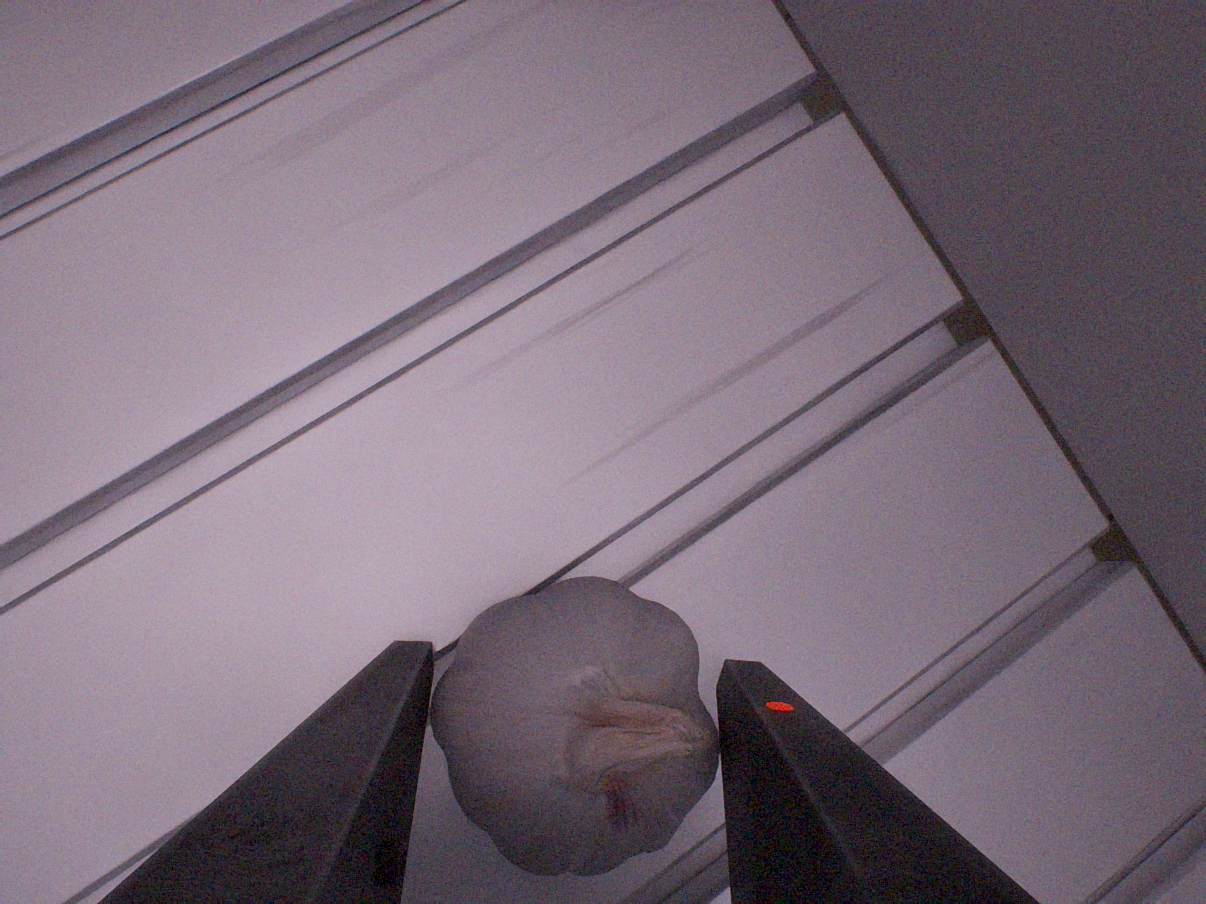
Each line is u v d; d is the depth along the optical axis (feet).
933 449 0.723
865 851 0.351
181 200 0.646
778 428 0.708
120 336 0.630
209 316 0.641
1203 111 0.500
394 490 0.650
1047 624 0.730
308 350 0.650
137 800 0.602
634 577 0.676
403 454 0.654
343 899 0.340
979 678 0.715
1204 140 0.508
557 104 0.700
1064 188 0.606
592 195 0.698
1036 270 0.666
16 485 0.609
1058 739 0.716
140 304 0.634
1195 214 0.537
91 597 0.610
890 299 0.730
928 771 0.696
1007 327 0.725
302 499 0.639
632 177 0.705
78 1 0.648
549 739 0.518
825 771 0.424
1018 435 0.737
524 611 0.557
